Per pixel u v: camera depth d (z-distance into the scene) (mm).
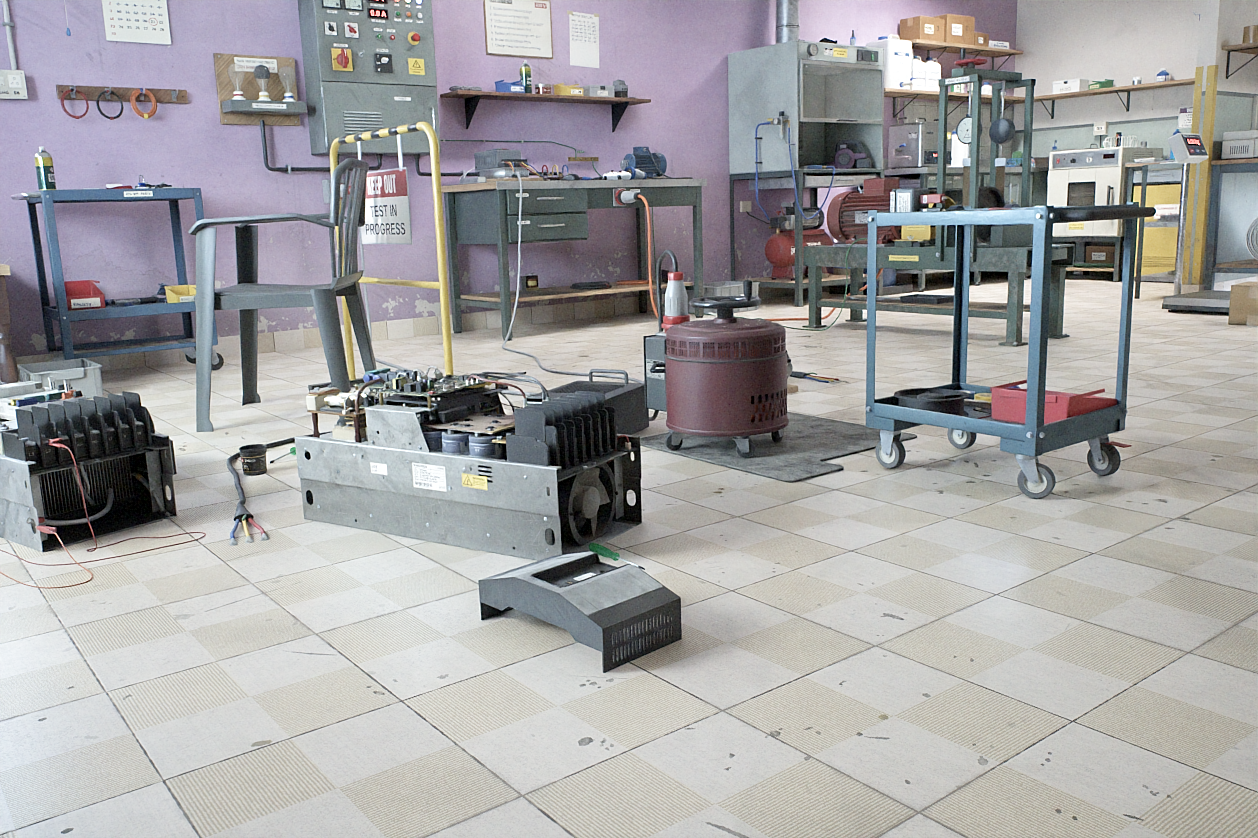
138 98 4679
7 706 1428
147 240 4798
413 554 2013
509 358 4697
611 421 2095
